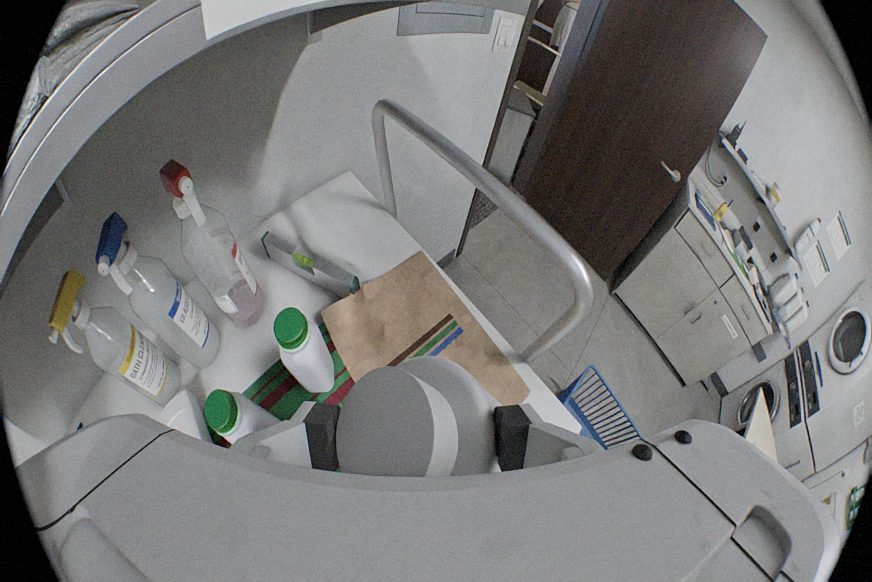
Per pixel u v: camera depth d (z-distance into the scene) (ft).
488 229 6.396
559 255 0.903
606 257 6.067
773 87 1.608
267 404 1.212
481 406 0.328
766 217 3.026
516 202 0.957
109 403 0.798
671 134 3.551
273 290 1.515
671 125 3.465
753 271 3.090
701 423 0.177
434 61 2.053
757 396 2.784
